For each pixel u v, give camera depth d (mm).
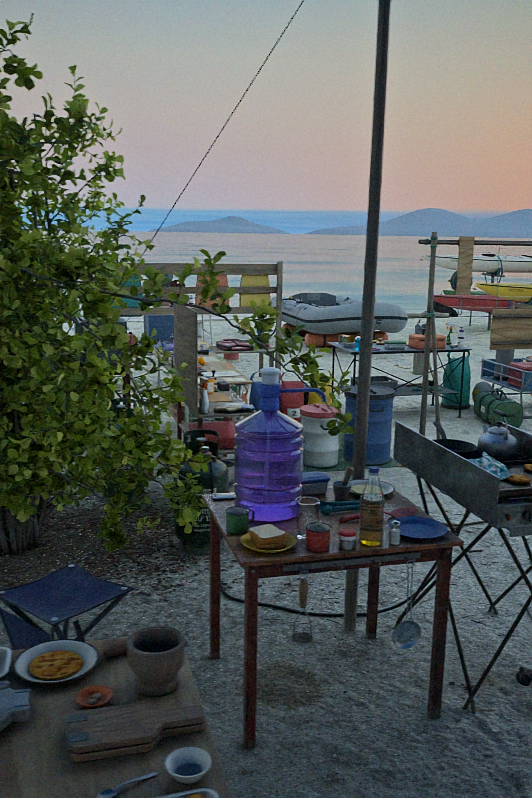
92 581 3114
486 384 8394
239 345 9652
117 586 3044
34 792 1577
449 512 5301
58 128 3234
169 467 3809
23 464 4027
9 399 3886
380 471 6193
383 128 3201
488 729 2974
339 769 2738
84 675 1994
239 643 3565
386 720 3018
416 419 7963
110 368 4417
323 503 3166
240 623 3748
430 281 6248
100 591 3058
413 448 3526
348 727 2972
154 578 4217
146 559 4459
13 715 1781
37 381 3670
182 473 4437
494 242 6375
